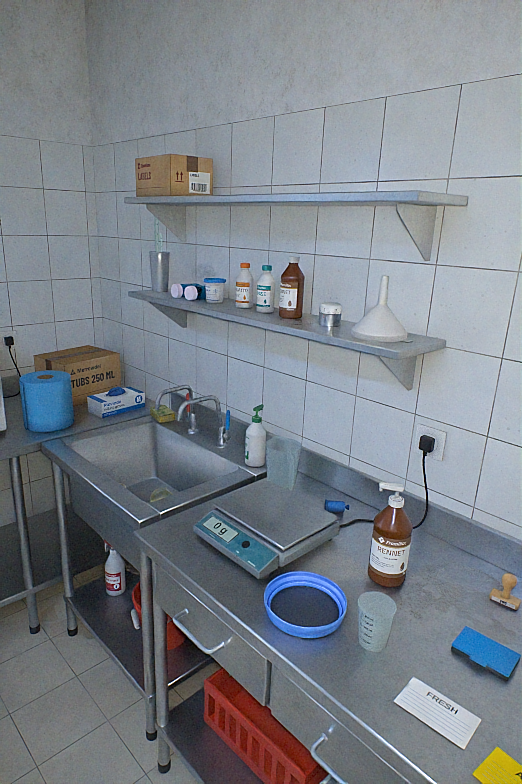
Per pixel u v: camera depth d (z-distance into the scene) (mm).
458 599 1195
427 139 1263
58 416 2045
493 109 1142
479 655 1017
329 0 1386
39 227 2361
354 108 1392
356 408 1578
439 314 1325
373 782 904
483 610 1162
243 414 1984
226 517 1399
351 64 1374
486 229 1201
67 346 2594
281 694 1056
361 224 1444
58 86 2266
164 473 2203
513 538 1279
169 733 1587
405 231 1351
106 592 2176
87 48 2302
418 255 1337
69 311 2555
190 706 1678
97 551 2392
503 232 1175
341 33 1378
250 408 1946
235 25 1644
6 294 2338
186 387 1994
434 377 1369
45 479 2696
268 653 1052
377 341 1271
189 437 2039
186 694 1951
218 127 1788
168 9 1861
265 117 1625
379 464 1555
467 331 1280
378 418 1526
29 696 1922
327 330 1384
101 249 2553
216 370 2056
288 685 1032
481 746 856
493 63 1125
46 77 2226
